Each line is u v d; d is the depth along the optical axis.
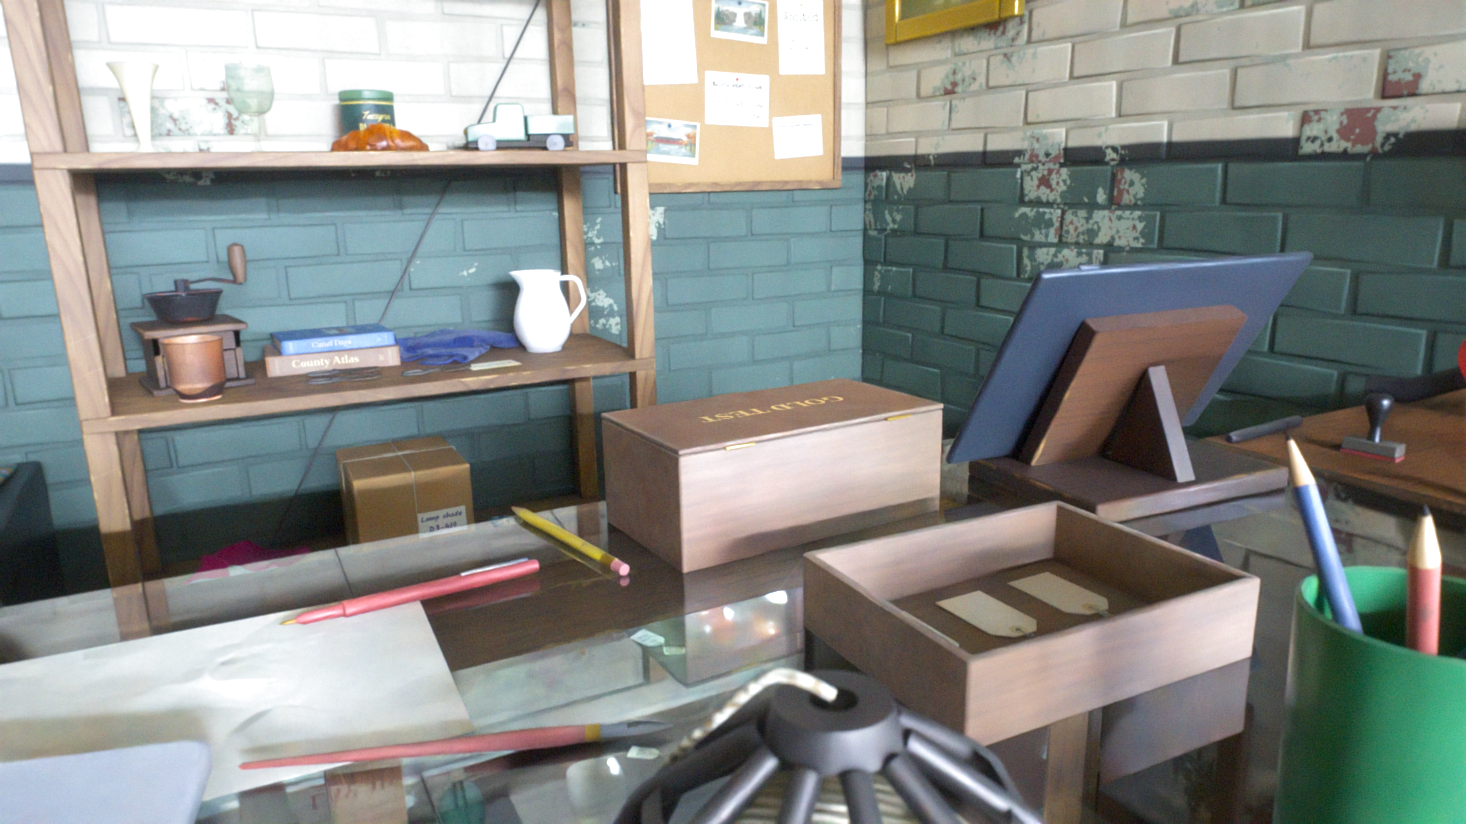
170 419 1.450
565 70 1.973
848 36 2.318
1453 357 1.313
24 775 0.353
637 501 0.611
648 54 2.078
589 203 2.101
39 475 1.673
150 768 0.360
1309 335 1.483
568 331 1.893
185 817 0.336
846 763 0.181
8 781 0.349
